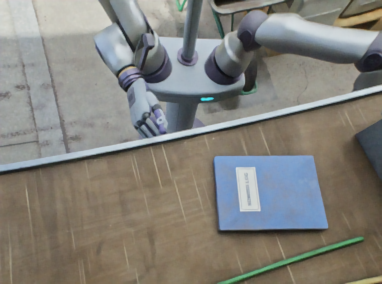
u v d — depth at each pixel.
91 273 0.444
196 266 0.464
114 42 0.590
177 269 0.460
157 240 0.471
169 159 0.520
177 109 1.236
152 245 0.467
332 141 0.569
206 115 1.942
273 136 0.560
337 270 0.490
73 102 1.856
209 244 0.478
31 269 0.439
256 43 0.895
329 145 0.566
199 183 0.511
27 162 0.478
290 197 0.507
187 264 0.464
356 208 0.529
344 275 0.488
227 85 1.050
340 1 1.899
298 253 0.491
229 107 1.982
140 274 0.451
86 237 0.460
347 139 0.574
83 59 1.965
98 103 1.875
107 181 0.493
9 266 0.437
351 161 0.559
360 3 2.028
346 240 0.502
